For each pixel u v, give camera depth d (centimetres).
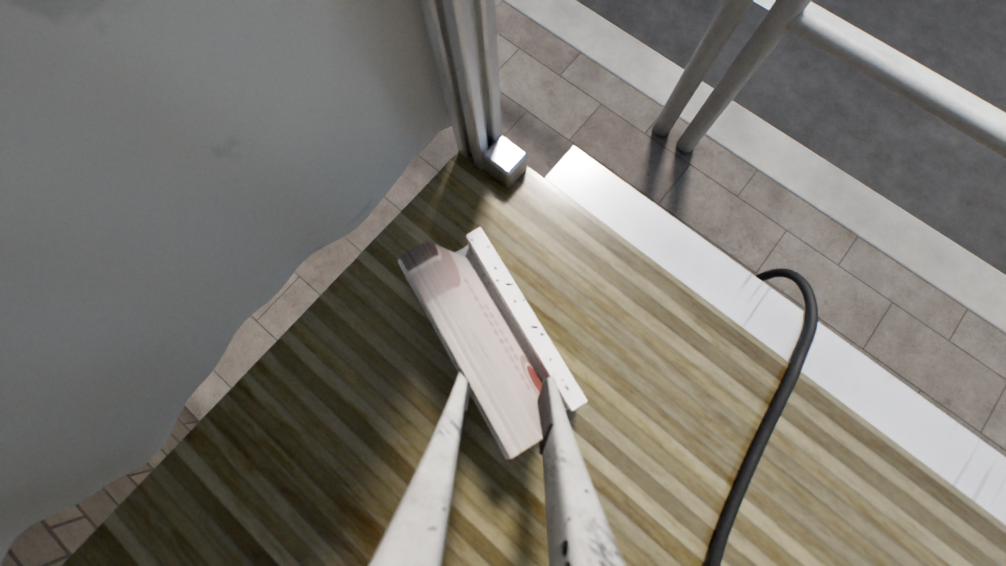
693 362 21.4
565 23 121.1
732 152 110.8
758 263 103.3
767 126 112.2
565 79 116.6
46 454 15.5
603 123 113.2
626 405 21.0
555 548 11.5
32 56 9.0
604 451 20.5
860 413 21.0
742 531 19.5
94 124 10.9
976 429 93.4
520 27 121.0
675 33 134.0
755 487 20.0
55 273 12.8
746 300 22.4
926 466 20.1
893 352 97.7
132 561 19.6
